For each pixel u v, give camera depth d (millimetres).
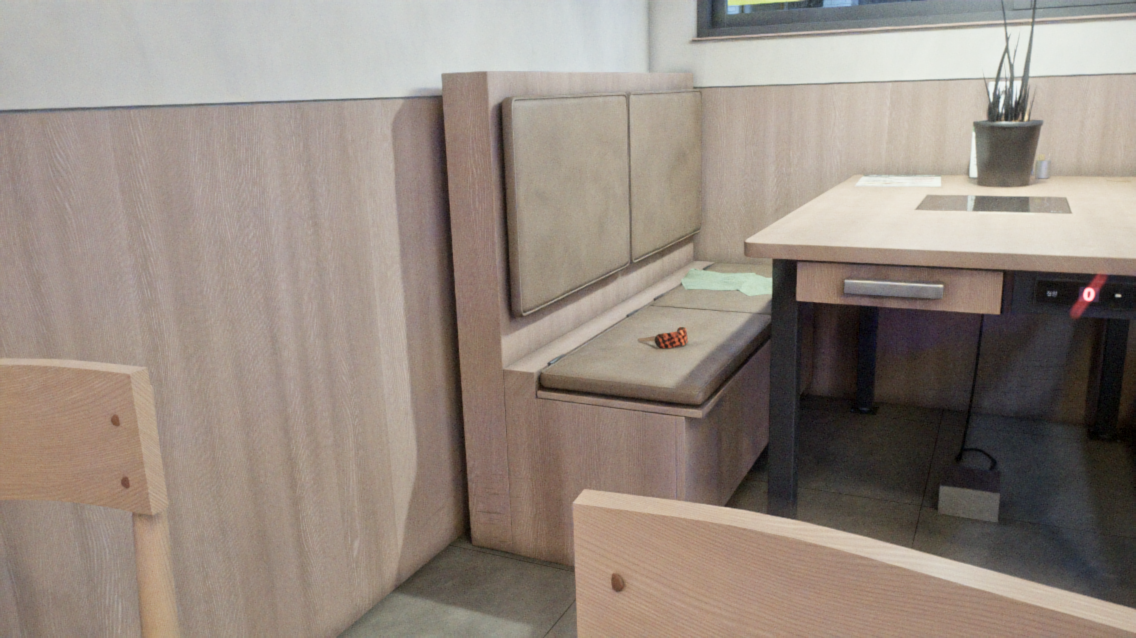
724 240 3034
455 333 2056
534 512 1992
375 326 1791
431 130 1913
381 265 1793
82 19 1185
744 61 2871
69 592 1230
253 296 1492
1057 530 2070
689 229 2878
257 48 1460
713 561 454
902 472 2403
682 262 2970
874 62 2709
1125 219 1762
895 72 2691
